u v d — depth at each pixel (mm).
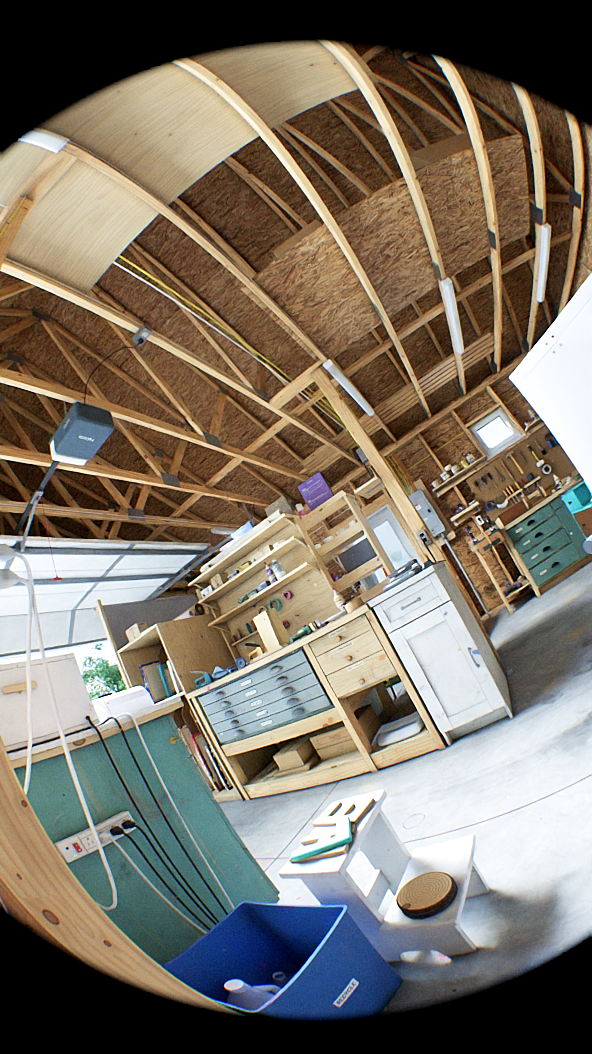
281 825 1547
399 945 409
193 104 687
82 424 1776
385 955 414
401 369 4427
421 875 531
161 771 843
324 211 1508
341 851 519
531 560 3628
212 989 244
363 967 311
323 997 207
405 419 5060
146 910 486
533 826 706
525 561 3658
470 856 547
